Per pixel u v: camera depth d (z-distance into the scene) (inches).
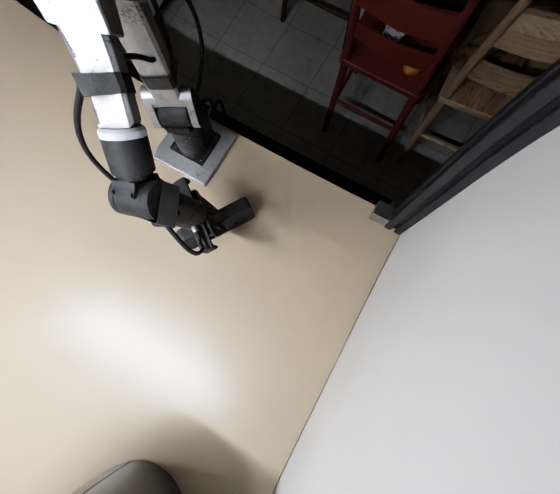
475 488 7.65
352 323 26.33
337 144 68.04
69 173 29.22
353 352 22.29
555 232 9.40
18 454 24.62
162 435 24.61
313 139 68.31
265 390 25.25
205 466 24.16
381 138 68.29
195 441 24.51
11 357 25.92
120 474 21.57
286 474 22.76
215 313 26.53
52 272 27.30
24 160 29.45
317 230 28.05
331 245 27.76
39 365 25.75
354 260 27.46
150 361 25.75
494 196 14.11
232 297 26.80
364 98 70.34
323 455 17.48
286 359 25.74
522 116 13.01
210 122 27.88
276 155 29.61
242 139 29.95
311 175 29.17
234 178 29.13
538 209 10.68
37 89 30.89
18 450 24.67
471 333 10.32
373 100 70.23
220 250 27.68
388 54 45.82
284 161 29.48
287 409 24.96
